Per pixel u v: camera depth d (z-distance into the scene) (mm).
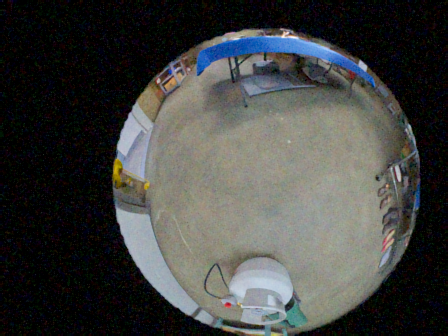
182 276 558
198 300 482
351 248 632
